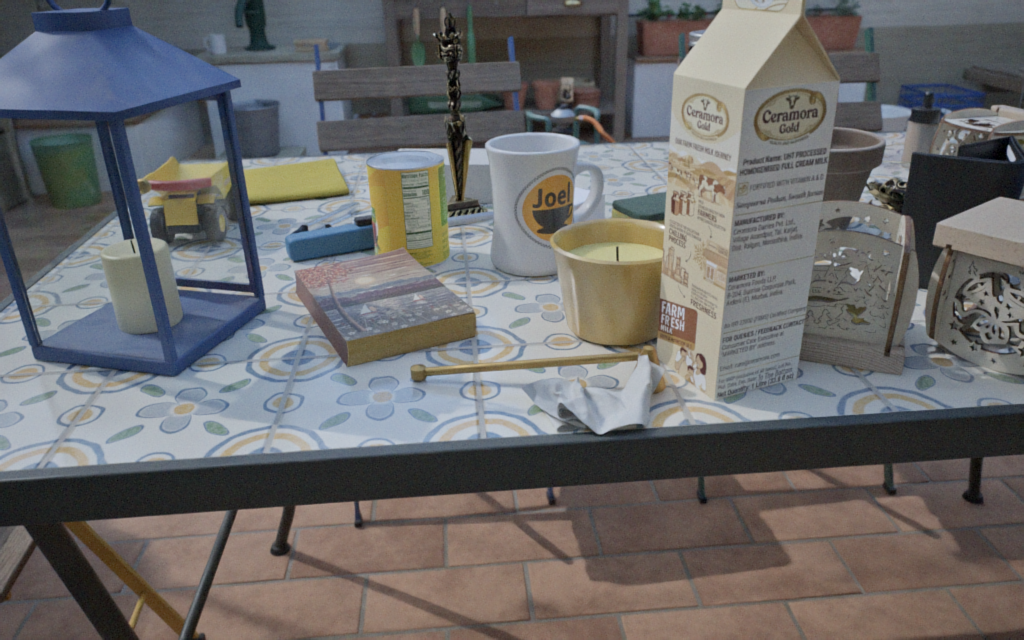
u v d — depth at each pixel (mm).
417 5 4167
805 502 1616
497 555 1497
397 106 4374
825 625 1324
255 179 1091
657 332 629
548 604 1382
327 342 646
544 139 782
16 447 518
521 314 686
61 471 491
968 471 1697
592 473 518
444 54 849
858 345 579
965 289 577
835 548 1495
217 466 493
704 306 537
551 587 1418
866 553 1477
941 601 1365
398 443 511
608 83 4867
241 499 504
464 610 1374
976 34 4985
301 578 1458
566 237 651
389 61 4270
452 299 662
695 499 1637
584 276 596
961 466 1713
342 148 1575
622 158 1185
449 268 790
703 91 493
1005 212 588
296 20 4632
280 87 4310
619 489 1670
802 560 1465
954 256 575
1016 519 1553
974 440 532
